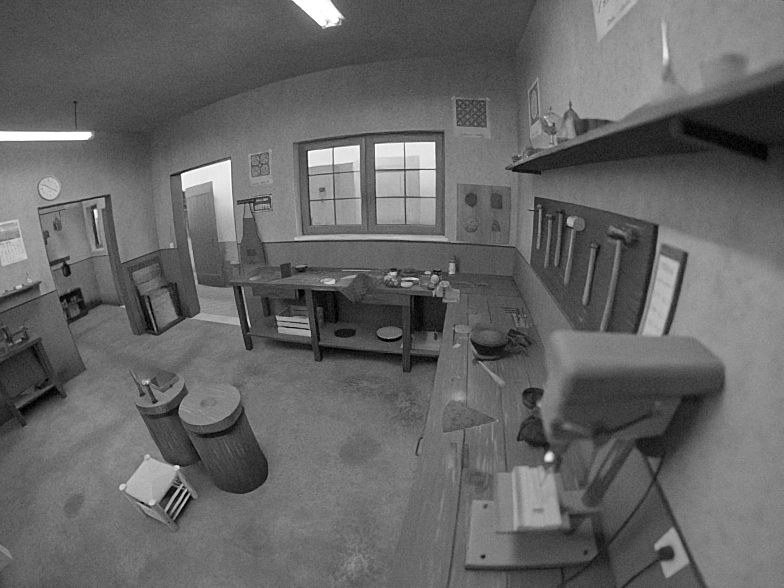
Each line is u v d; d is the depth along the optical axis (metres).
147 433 1.895
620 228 0.692
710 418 0.339
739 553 0.186
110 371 2.647
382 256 3.191
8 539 0.678
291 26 1.547
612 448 0.486
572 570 0.505
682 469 0.378
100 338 3.417
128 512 1.185
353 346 2.995
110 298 4.781
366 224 3.208
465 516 0.740
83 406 1.993
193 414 1.409
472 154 2.627
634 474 0.547
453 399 1.280
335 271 3.196
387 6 1.405
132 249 3.342
